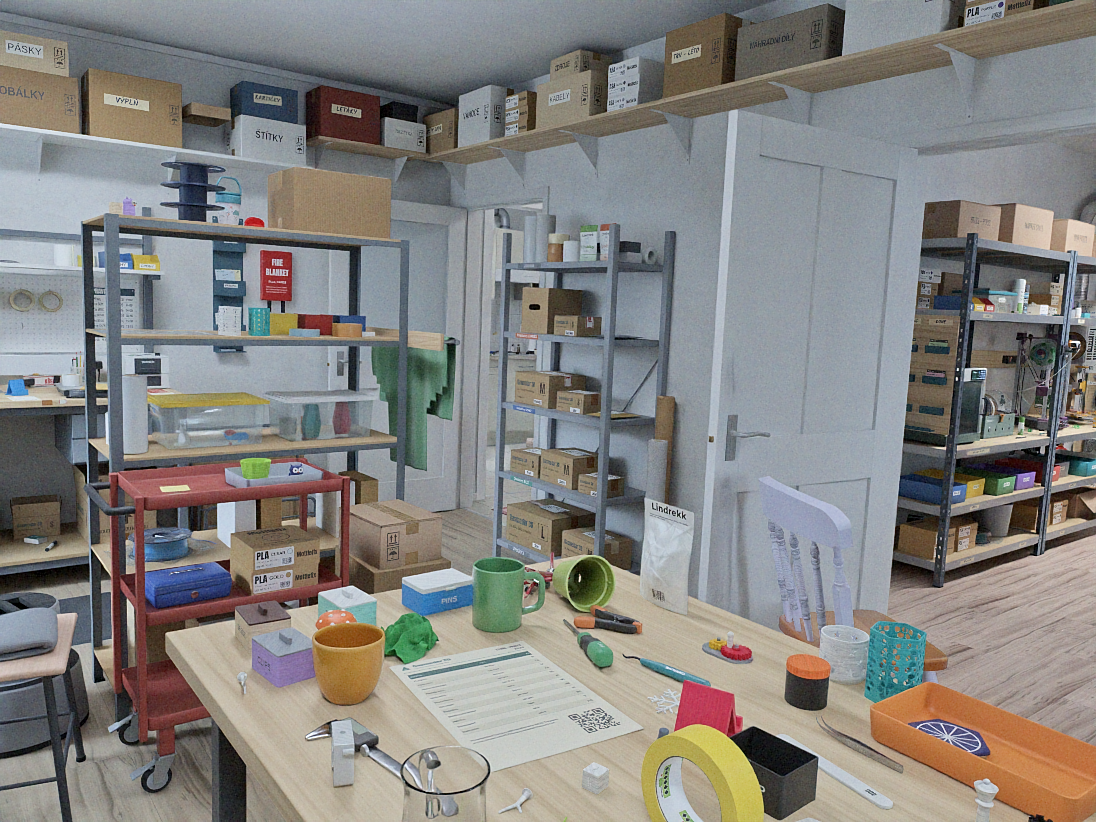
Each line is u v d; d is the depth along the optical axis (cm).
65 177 430.0
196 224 265.1
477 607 129.6
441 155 516.3
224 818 123.6
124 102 416.1
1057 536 535.4
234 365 492.5
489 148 486.6
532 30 401.3
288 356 511.3
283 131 464.6
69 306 436.4
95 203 439.5
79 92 429.3
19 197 419.2
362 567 281.9
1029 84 274.3
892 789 90.4
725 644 125.1
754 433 268.3
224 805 123.4
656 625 134.8
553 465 431.8
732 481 274.7
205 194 283.1
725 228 262.4
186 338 267.4
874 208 297.5
